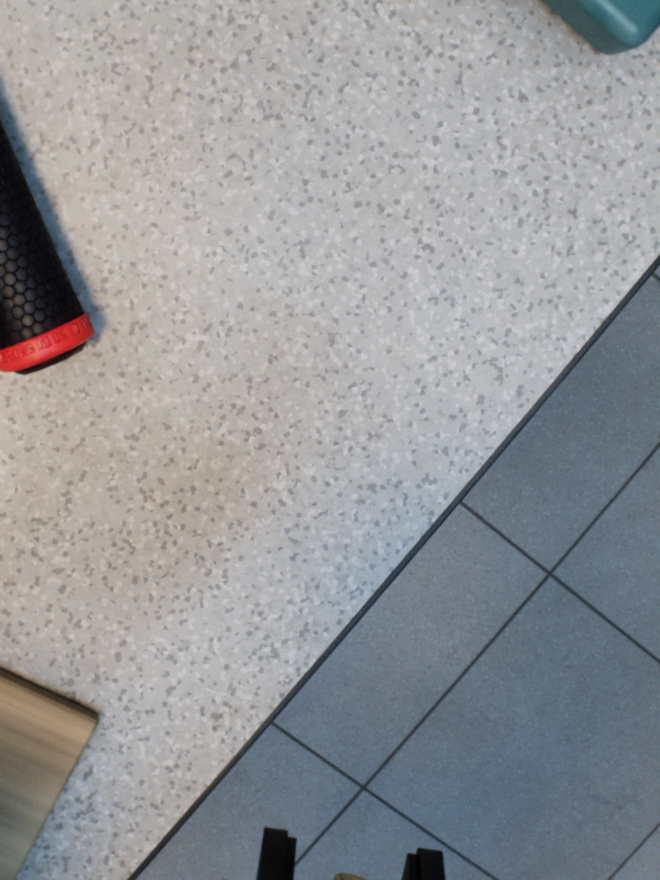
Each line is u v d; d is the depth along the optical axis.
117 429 0.518
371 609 1.456
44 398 0.512
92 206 0.500
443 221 0.517
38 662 0.533
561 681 1.501
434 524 0.541
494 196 0.518
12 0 0.481
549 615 1.483
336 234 0.513
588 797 1.535
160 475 0.524
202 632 0.539
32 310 0.469
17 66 0.486
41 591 0.527
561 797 1.531
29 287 0.468
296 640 0.544
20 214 0.467
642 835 1.555
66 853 0.551
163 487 0.525
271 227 0.510
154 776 0.549
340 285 0.517
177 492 0.526
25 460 0.516
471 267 0.522
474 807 1.520
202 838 1.487
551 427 1.440
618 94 0.516
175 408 0.519
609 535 1.473
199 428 0.522
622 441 1.453
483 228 0.520
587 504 1.463
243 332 0.517
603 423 1.446
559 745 1.517
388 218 0.515
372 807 1.504
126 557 0.529
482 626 1.476
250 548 0.534
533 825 1.534
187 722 0.546
